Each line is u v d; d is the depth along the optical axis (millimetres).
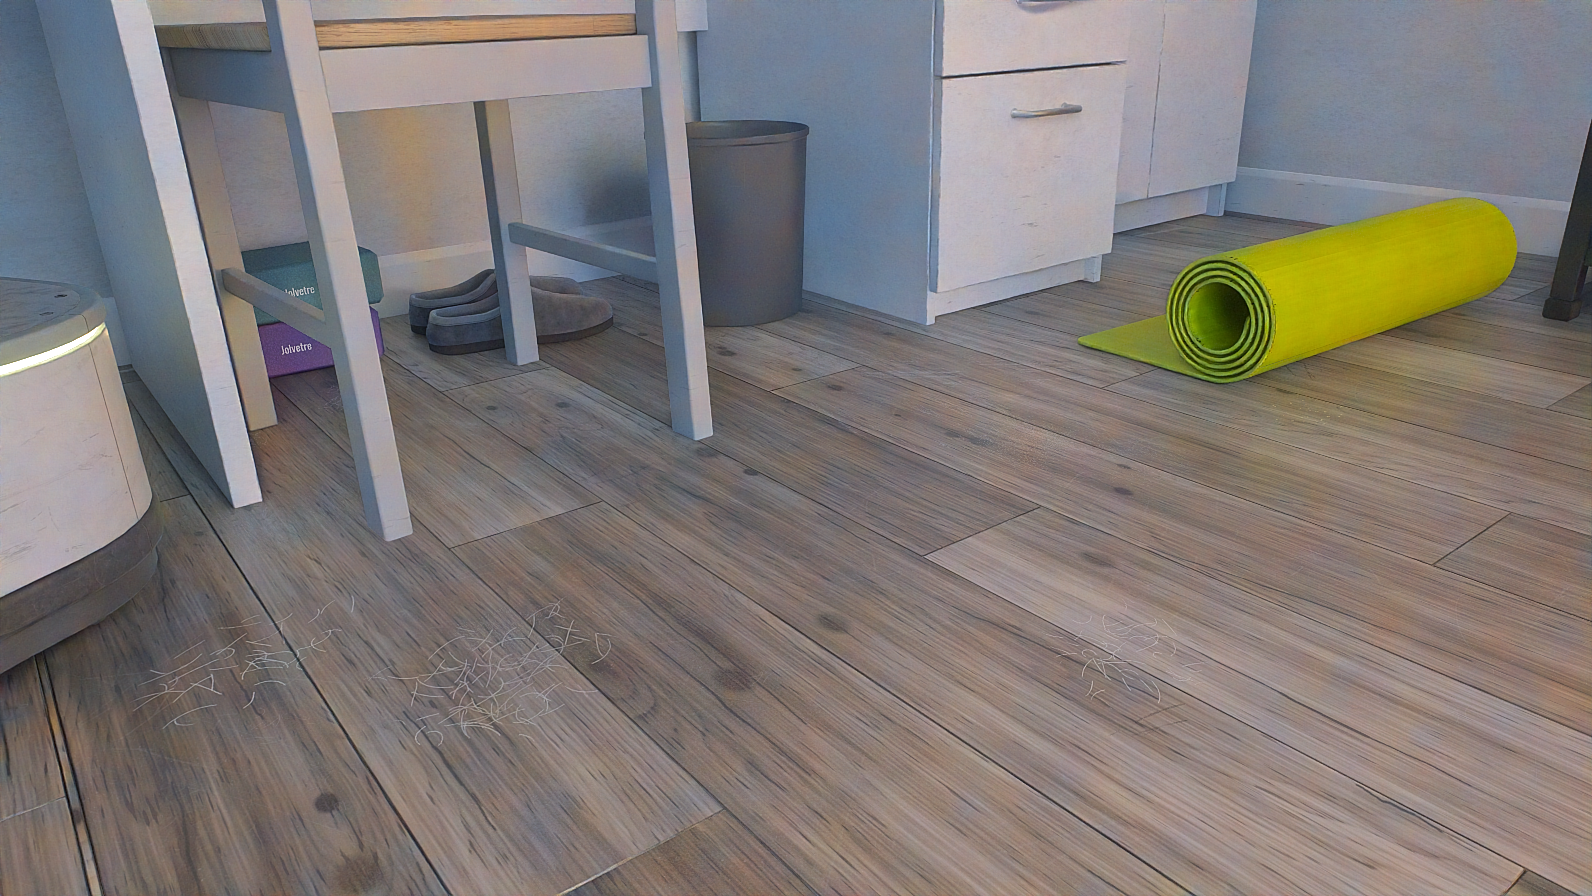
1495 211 1613
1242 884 612
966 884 617
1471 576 922
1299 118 2292
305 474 1183
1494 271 1593
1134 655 825
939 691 788
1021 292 1801
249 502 1111
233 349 1267
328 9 1539
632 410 1344
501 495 1120
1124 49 1724
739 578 948
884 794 688
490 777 711
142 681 823
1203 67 2180
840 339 1603
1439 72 2062
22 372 750
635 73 1109
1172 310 1406
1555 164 1952
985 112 1579
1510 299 1719
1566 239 1573
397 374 1498
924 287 1641
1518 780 686
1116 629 859
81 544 804
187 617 909
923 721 756
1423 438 1204
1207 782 691
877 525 1037
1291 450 1181
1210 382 1390
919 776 703
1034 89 1626
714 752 730
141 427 1329
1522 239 2009
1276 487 1095
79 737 761
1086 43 1667
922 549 990
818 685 798
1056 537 1006
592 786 701
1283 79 2298
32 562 771
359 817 679
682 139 1146
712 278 1642
